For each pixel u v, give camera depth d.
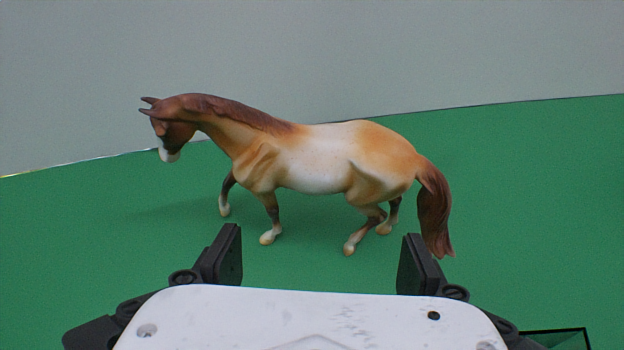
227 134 0.221
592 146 0.468
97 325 0.103
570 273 0.319
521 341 0.105
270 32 0.322
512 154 0.430
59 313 0.246
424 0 0.340
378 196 0.243
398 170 0.231
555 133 0.475
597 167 0.436
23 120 0.293
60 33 0.251
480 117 0.474
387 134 0.237
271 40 0.328
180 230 0.315
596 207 0.384
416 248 0.148
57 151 0.334
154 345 0.074
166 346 0.074
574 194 0.395
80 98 0.303
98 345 0.095
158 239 0.306
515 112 0.495
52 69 0.271
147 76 0.313
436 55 0.401
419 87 0.432
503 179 0.399
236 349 0.075
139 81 0.314
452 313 0.090
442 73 0.425
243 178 0.241
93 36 0.266
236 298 0.093
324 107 0.412
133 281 0.277
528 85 0.493
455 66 0.423
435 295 0.121
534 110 0.507
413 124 0.447
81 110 0.312
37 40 0.246
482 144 0.436
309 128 0.239
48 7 0.232
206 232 0.317
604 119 0.527
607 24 0.440
